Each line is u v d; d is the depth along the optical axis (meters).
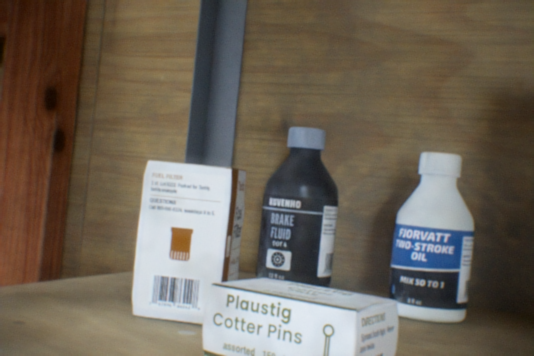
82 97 0.881
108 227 0.856
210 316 0.380
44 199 0.844
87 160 0.873
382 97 0.727
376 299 0.382
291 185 0.613
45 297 0.510
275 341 0.358
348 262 0.734
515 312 0.666
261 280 0.414
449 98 0.700
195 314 0.465
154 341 0.407
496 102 0.682
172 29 0.833
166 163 0.470
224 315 0.375
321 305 0.347
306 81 0.762
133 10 0.856
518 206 0.670
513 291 0.668
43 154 0.848
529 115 0.670
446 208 0.563
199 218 0.466
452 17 0.703
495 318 0.613
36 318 0.437
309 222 0.611
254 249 0.777
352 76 0.741
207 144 0.800
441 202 0.566
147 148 0.839
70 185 0.882
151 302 0.469
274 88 0.776
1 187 0.872
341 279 0.736
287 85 0.771
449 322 0.563
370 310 0.350
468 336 0.516
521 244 0.667
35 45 0.860
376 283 0.721
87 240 0.868
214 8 0.796
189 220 0.466
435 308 0.556
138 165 0.843
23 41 0.868
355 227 0.732
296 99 0.765
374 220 0.725
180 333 0.434
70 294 0.532
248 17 0.794
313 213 0.612
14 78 0.871
